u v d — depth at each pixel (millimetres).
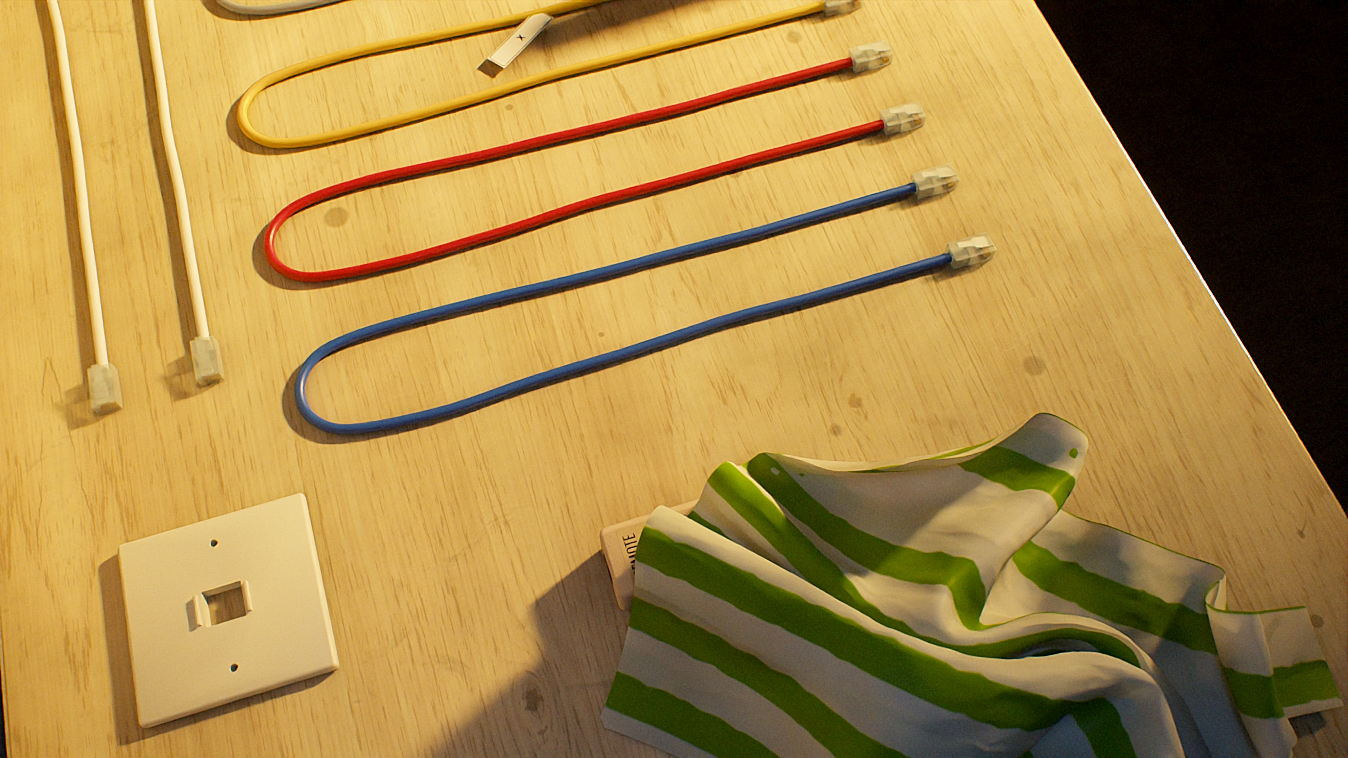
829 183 640
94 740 517
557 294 612
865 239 624
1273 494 559
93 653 534
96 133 661
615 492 564
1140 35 1642
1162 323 599
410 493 565
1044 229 625
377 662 530
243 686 519
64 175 649
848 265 617
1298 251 1486
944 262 612
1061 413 579
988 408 580
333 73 678
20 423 584
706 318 604
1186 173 1540
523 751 512
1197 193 1526
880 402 583
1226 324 599
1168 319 600
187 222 629
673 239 626
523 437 577
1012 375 588
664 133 656
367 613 540
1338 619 532
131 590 539
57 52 681
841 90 667
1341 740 509
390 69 678
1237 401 580
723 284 613
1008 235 624
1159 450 569
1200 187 1530
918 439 574
